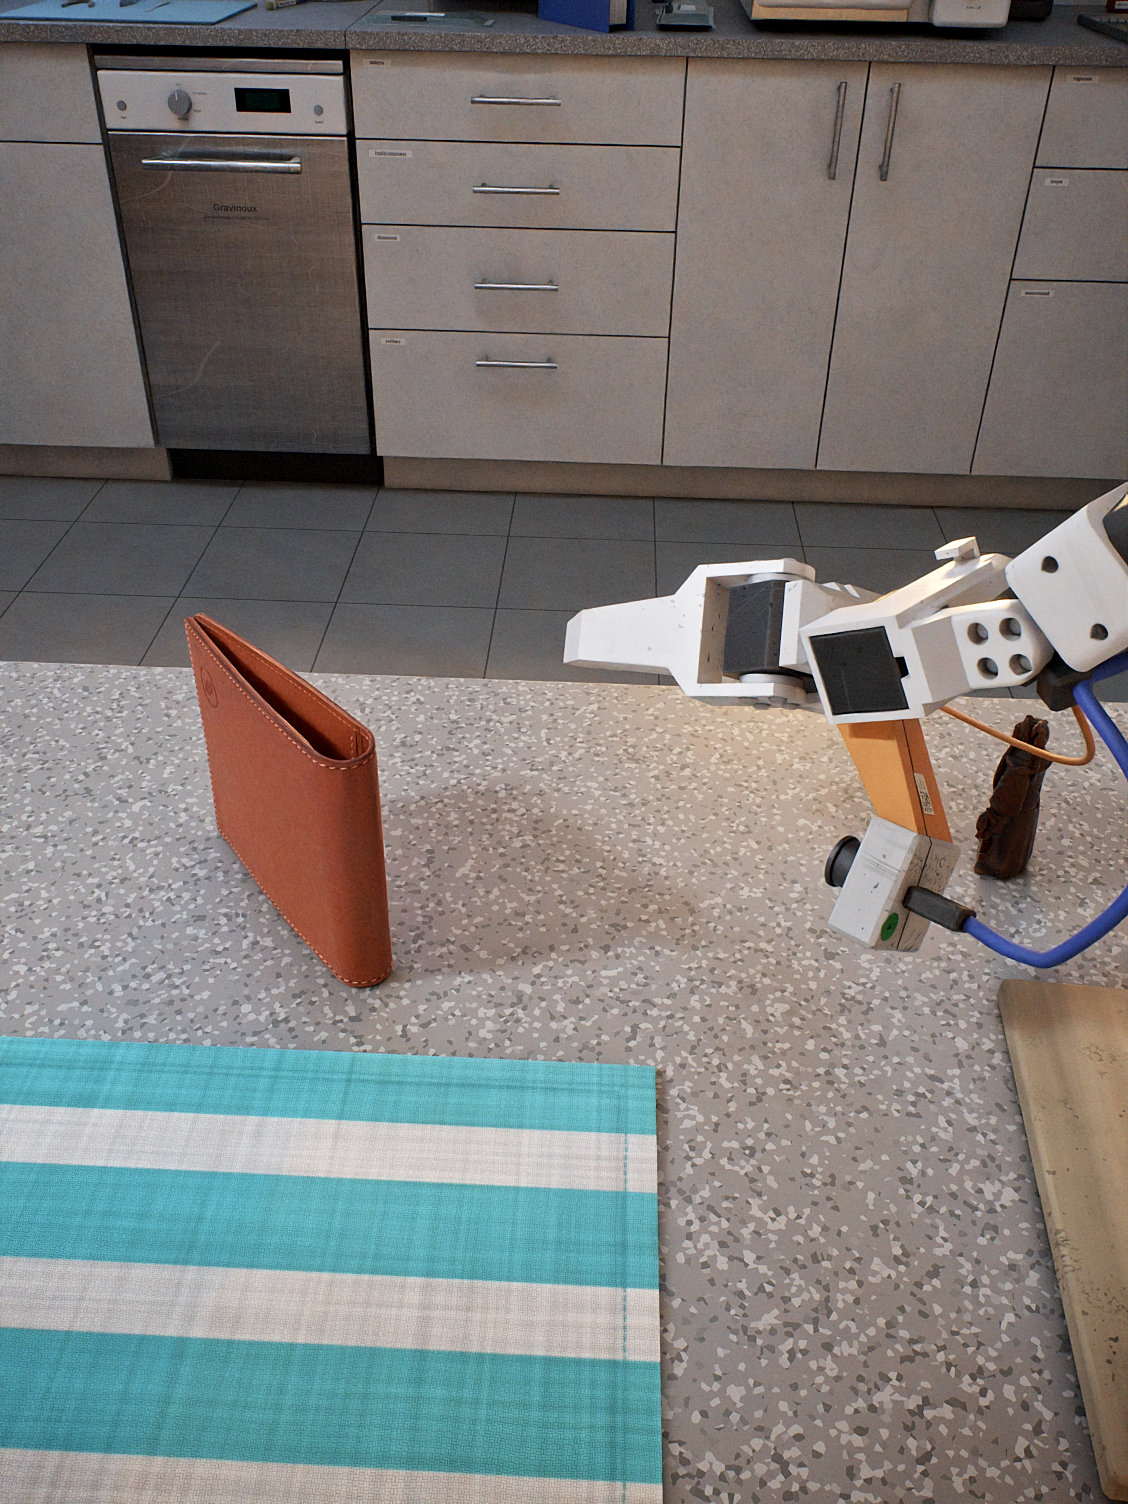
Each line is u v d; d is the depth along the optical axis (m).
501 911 0.479
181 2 2.550
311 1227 0.368
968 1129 0.403
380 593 2.518
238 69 2.375
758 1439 0.325
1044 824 0.525
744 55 2.310
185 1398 0.328
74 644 2.351
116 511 2.791
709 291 2.565
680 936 0.470
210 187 2.491
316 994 0.444
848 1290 0.358
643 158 2.433
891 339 2.602
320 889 0.430
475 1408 0.327
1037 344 2.595
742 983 0.451
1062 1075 0.407
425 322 2.626
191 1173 0.382
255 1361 0.337
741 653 0.413
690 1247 0.368
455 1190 0.379
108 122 2.430
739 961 0.460
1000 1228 0.375
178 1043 0.426
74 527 2.727
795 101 2.366
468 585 2.548
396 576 2.574
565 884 0.491
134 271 2.588
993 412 2.678
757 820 0.524
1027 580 0.334
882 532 2.760
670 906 0.482
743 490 2.870
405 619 2.439
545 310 2.601
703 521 2.791
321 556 2.637
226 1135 0.393
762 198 2.463
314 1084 0.409
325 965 0.456
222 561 2.614
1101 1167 0.379
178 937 0.466
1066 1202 0.370
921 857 0.383
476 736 0.569
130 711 0.580
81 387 2.738
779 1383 0.337
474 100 2.354
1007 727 0.580
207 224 2.530
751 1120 0.404
